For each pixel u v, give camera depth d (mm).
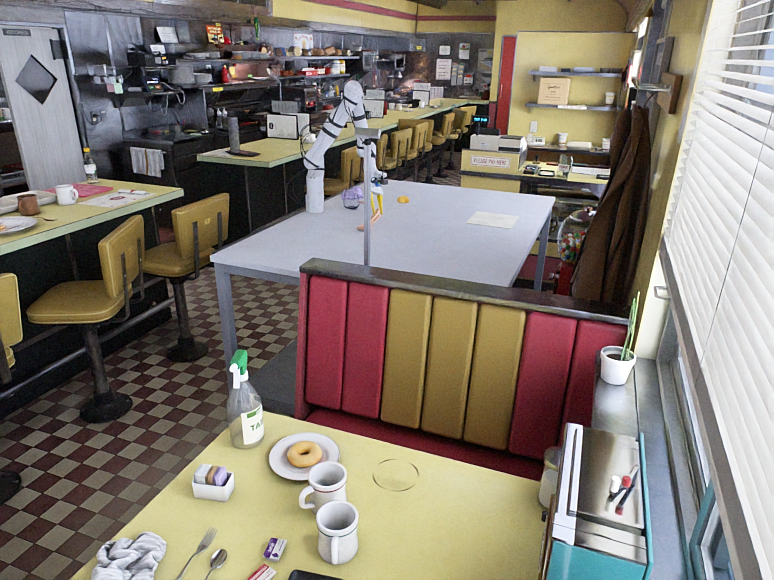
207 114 6196
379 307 1879
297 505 1308
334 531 1122
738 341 654
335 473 1314
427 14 11640
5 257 2672
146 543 1176
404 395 1921
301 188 5311
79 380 3120
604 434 1030
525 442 1806
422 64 12070
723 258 793
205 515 1275
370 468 1429
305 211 3083
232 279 4528
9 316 2000
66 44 4831
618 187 1818
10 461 2504
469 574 1144
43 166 4861
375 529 1247
